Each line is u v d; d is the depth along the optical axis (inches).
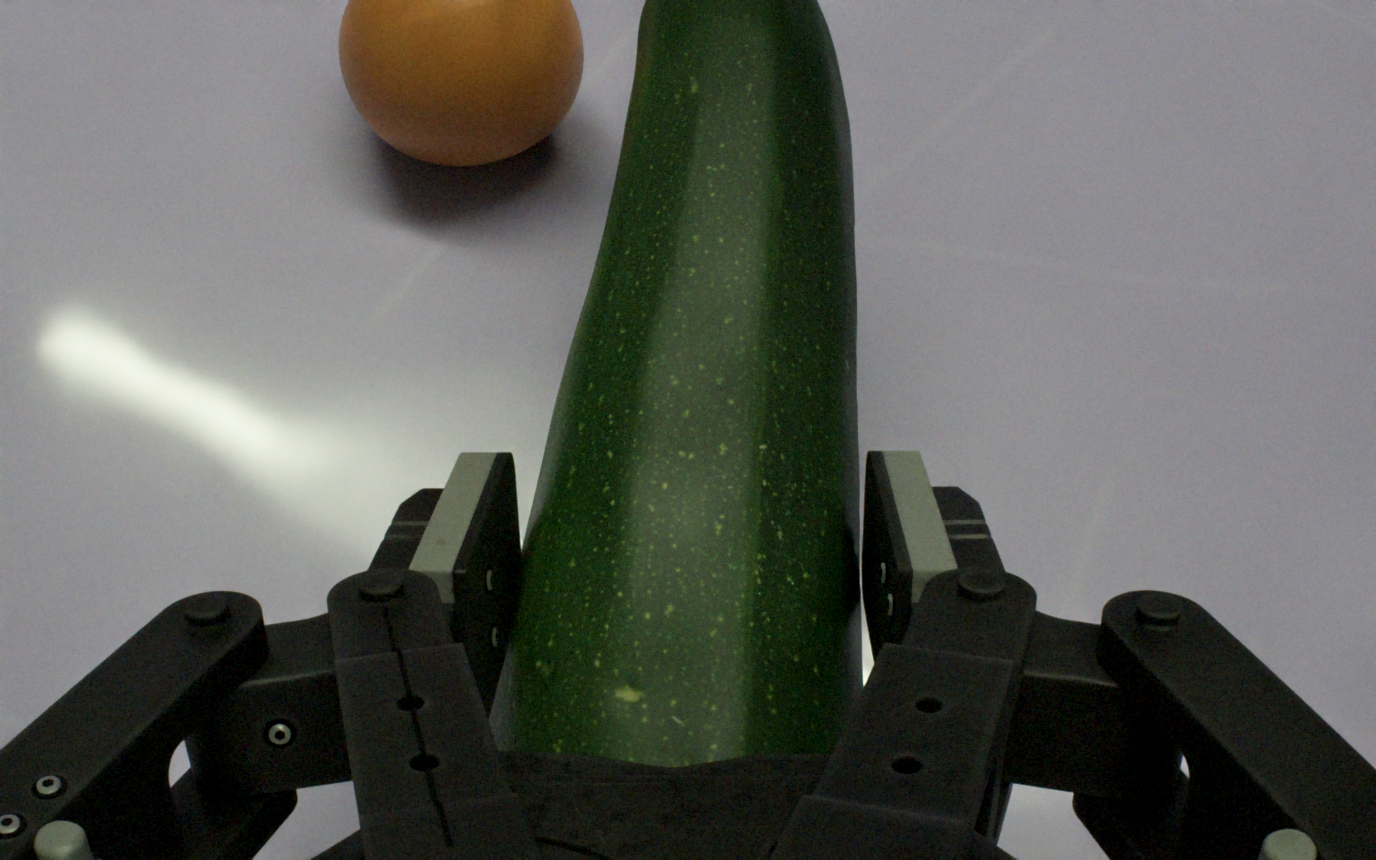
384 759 4.16
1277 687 4.71
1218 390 11.22
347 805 9.19
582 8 12.28
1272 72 12.92
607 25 12.22
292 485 10.13
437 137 10.32
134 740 4.54
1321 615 10.44
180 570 9.77
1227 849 4.38
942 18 12.65
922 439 10.76
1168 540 10.59
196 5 12.00
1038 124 12.22
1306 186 12.32
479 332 10.80
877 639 6.60
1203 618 5.23
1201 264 11.76
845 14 12.54
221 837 5.22
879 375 10.96
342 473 10.21
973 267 11.48
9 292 10.58
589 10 12.28
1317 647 10.32
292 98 11.61
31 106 11.39
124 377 10.36
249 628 5.31
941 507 6.75
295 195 11.19
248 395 10.40
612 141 11.67
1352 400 11.34
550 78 10.25
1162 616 5.15
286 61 11.78
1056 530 10.54
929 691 4.48
